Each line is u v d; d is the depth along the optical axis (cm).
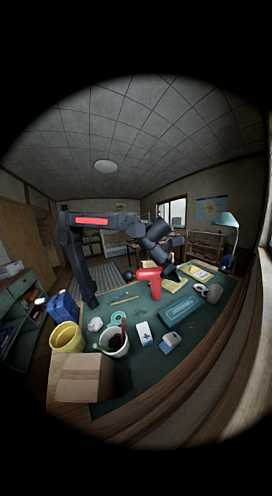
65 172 100.7
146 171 162.6
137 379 15.5
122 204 357.8
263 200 81.9
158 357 21.5
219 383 6.3
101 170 124.7
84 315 33.5
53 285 152.6
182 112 36.2
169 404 8.9
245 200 104.0
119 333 24.2
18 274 52.5
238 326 17.8
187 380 13.3
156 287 41.5
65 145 50.6
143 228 23.8
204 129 52.0
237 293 45.2
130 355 21.7
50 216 178.1
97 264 270.1
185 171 157.8
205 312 36.8
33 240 107.7
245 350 6.3
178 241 26.7
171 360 20.5
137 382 14.7
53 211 194.7
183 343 25.3
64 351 14.0
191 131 58.4
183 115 39.4
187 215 216.8
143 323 27.2
